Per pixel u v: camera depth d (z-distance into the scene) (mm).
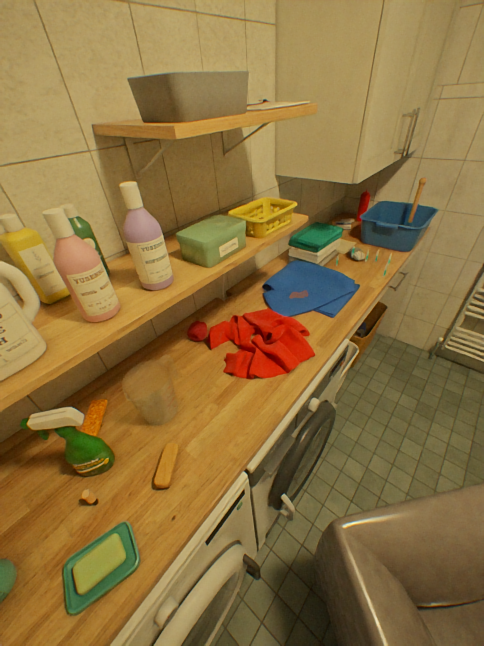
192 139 854
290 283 1228
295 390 822
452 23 1177
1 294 426
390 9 763
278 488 934
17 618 492
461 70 1279
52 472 680
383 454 1539
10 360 458
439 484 1413
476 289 1611
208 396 823
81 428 767
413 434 1617
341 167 1034
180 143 829
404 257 1401
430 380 1898
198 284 681
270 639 1050
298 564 1207
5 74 517
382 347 2157
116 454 705
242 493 708
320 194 1611
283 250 1523
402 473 1460
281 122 1088
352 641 666
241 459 677
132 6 624
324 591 876
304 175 1139
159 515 597
